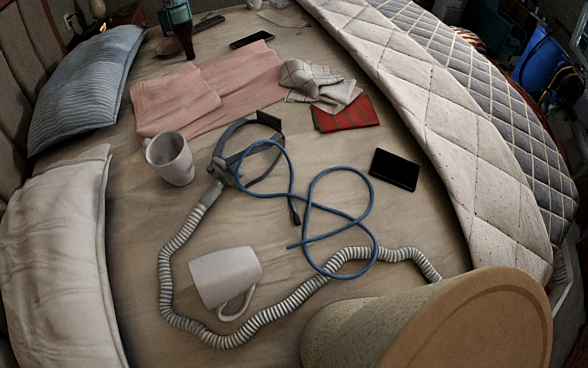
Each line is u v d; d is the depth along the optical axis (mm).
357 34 764
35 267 239
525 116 625
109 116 522
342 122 555
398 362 75
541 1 1699
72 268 273
